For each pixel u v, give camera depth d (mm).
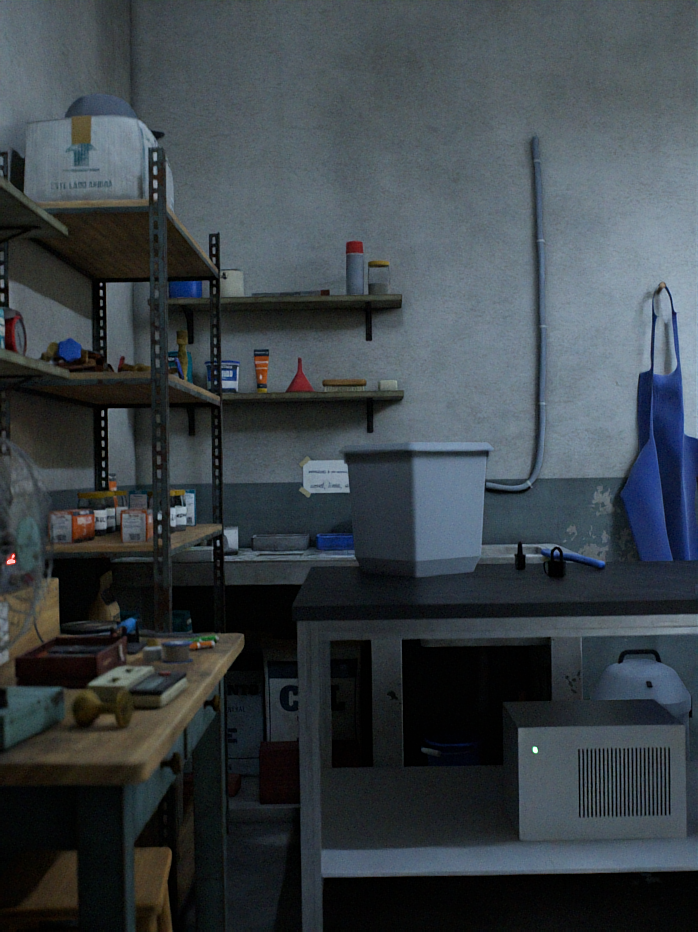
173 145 4318
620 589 2803
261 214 4312
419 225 4302
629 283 4289
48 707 1663
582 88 4296
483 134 4301
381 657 3754
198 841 2511
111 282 3692
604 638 4282
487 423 4295
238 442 4308
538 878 3219
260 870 3322
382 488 3263
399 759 3752
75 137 2758
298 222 4309
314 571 3436
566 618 2581
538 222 4272
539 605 2571
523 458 4292
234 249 4313
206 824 2510
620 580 3020
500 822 2974
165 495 2688
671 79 4291
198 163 4316
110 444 3900
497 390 4295
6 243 2696
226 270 4161
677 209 4288
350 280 4154
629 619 2580
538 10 4300
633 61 4293
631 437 4286
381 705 3754
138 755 1507
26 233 2560
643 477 4205
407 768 3529
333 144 4309
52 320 3208
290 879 3245
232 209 4313
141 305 4317
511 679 4286
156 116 4320
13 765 1476
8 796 1558
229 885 3203
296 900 3084
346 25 4311
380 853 2749
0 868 2519
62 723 1705
